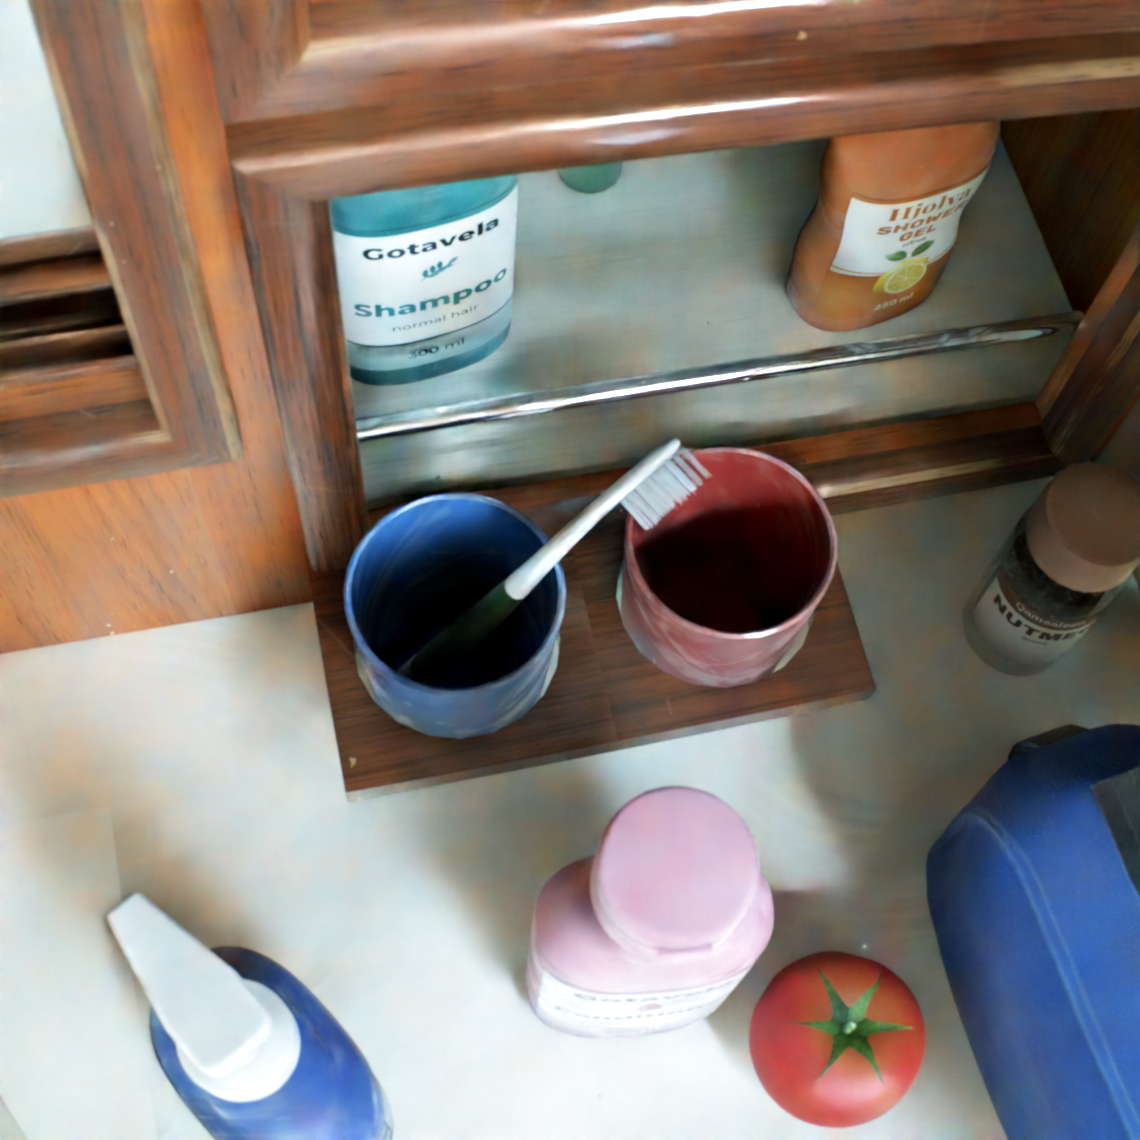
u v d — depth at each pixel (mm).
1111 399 588
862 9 361
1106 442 661
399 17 333
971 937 504
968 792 603
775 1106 538
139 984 522
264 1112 420
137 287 378
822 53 371
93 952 524
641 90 377
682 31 351
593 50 349
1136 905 471
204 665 579
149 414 445
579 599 555
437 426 532
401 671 568
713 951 426
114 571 534
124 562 530
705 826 403
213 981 375
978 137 562
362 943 542
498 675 592
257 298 398
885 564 642
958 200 589
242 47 318
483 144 368
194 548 535
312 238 382
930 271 630
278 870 549
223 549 541
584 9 342
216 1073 367
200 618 585
